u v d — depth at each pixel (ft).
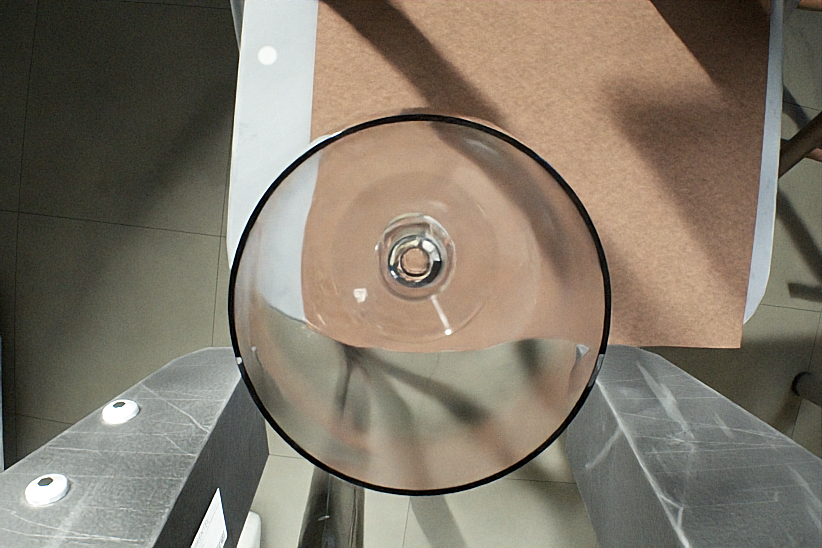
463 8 1.187
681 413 0.308
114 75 2.592
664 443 0.283
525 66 1.209
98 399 2.796
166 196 2.681
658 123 1.237
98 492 0.251
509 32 1.198
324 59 1.190
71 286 2.715
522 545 3.001
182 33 2.583
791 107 2.750
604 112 1.229
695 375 2.916
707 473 0.259
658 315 1.295
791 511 0.231
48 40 2.552
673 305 1.293
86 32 2.557
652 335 1.300
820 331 2.921
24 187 2.640
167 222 2.697
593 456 0.346
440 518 2.957
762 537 0.218
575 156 1.239
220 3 2.572
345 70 1.195
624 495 0.290
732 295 1.297
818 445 3.015
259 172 1.226
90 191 2.659
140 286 2.731
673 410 0.311
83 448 0.283
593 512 0.342
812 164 2.795
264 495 2.900
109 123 2.621
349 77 1.197
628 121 1.233
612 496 0.308
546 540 3.004
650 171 1.250
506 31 1.198
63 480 0.253
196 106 2.632
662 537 0.239
